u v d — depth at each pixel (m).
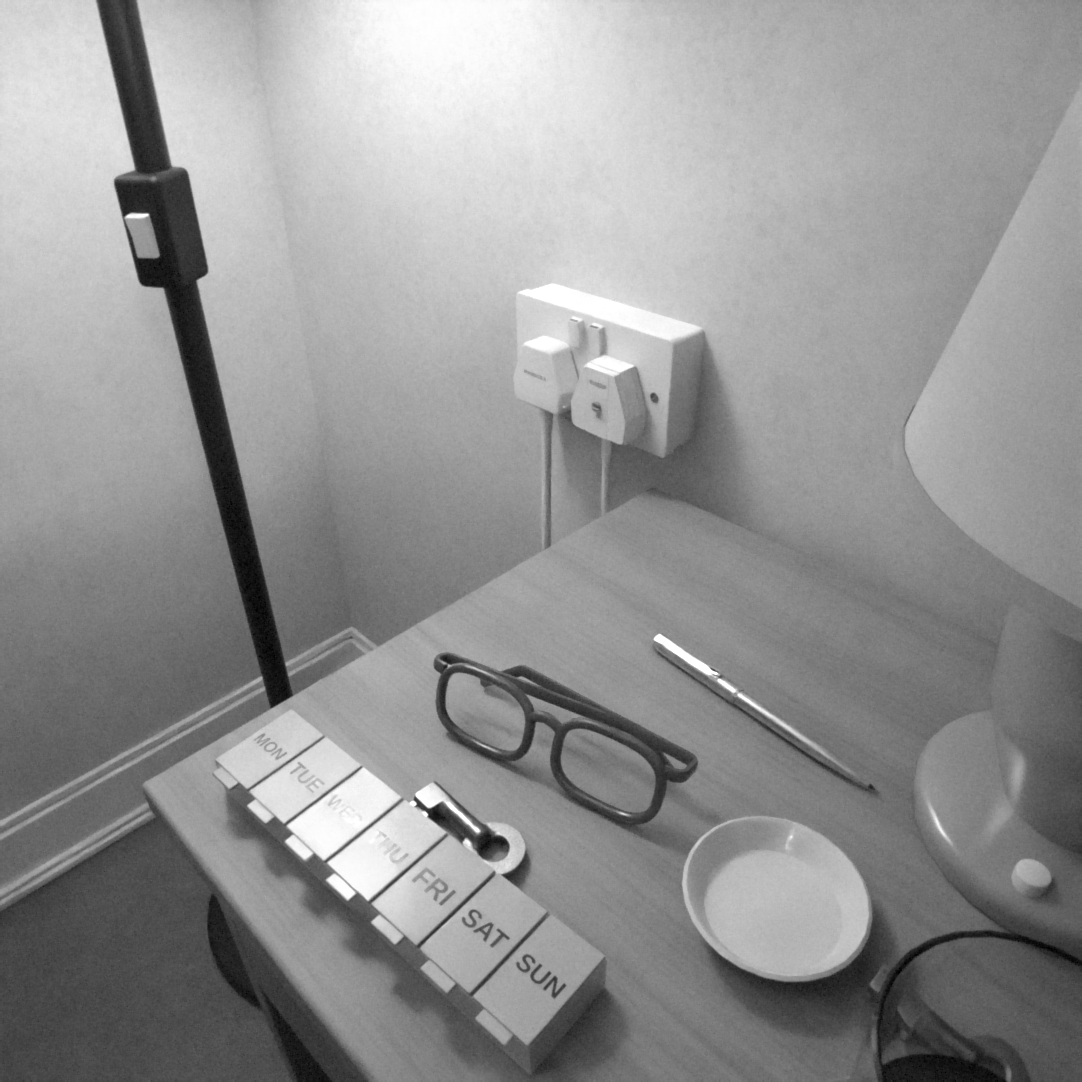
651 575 0.524
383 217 0.763
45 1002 0.850
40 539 0.836
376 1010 0.307
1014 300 0.236
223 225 0.843
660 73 0.508
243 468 0.971
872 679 0.445
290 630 1.117
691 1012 0.304
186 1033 0.826
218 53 0.774
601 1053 0.293
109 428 0.843
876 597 0.502
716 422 0.587
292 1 0.731
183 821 0.377
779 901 0.334
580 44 0.540
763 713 0.416
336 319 0.893
